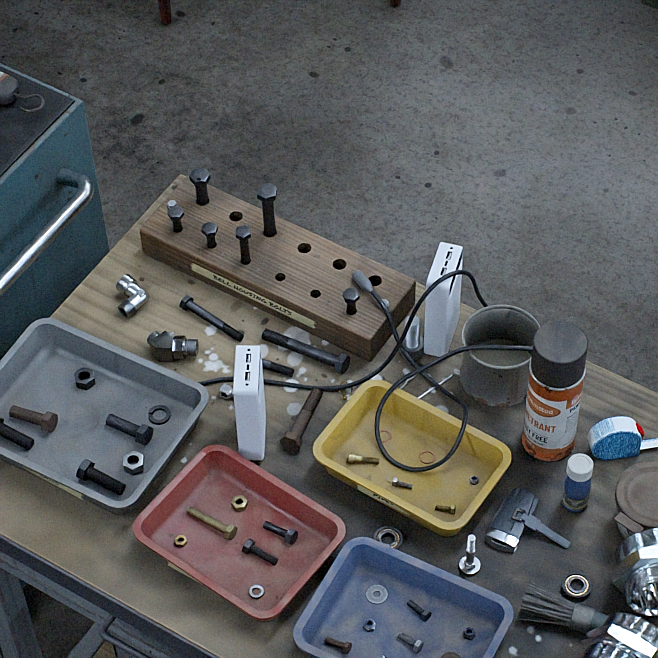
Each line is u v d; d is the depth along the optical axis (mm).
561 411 2188
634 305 3519
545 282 3558
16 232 2503
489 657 2056
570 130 3808
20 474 2273
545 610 2108
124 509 2212
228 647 2120
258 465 2275
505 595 2155
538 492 2242
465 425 2245
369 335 2334
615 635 2013
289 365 2370
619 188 3706
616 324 3491
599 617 2104
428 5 4052
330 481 2258
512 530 2192
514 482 2252
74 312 2431
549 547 2194
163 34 4010
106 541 2211
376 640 2117
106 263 2482
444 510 2225
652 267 3576
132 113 3863
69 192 2582
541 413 2199
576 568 2175
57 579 2210
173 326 2413
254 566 2181
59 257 2634
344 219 3668
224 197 2485
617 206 3676
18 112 2494
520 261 3592
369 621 2127
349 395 2336
